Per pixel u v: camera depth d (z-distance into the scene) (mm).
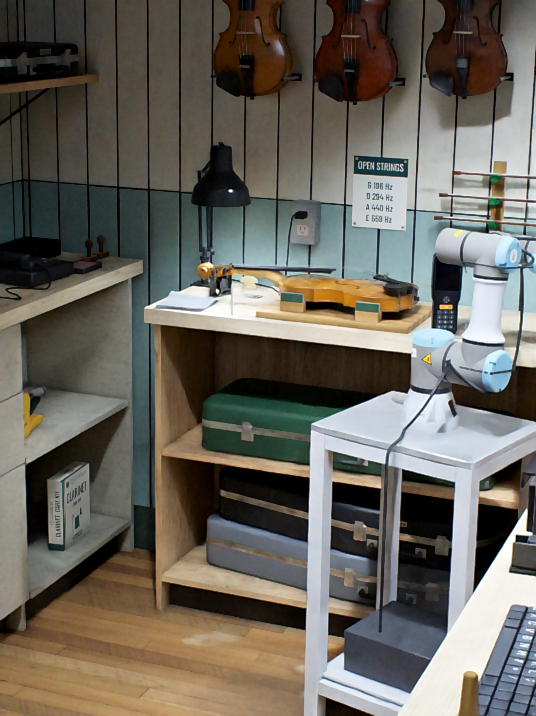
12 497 3566
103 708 3348
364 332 3410
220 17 3780
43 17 3980
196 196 3576
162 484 3773
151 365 4118
